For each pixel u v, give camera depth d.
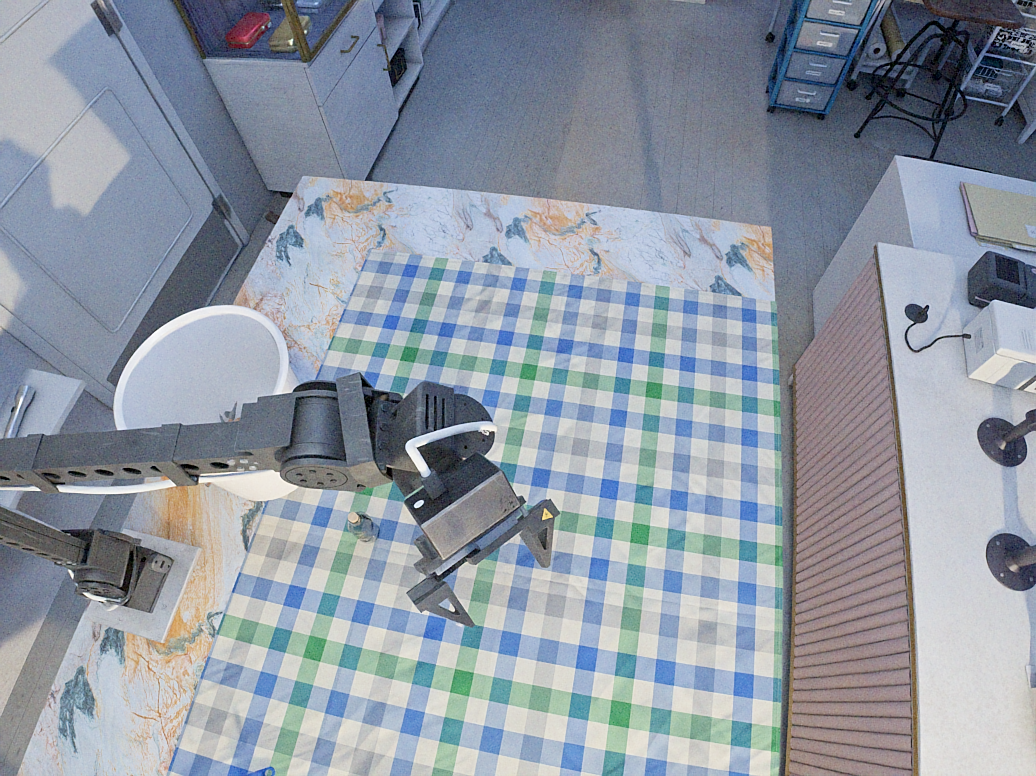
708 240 1.284
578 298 1.212
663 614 0.902
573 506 0.994
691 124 2.864
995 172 2.670
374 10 2.381
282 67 2.015
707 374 1.113
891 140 2.789
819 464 1.632
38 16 1.393
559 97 3.001
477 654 0.881
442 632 0.899
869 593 1.210
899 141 2.785
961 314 1.348
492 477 0.382
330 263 1.285
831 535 1.465
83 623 0.912
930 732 0.919
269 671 0.874
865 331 1.474
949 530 1.092
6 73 1.349
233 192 2.401
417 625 0.905
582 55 3.196
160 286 2.085
